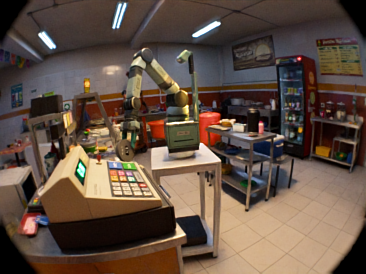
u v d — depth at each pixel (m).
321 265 0.845
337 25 2.155
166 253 0.504
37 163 0.804
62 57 4.106
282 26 3.538
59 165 0.547
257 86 4.883
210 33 4.609
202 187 1.632
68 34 3.088
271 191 2.298
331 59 2.616
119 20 2.963
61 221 0.382
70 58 4.223
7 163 2.472
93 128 2.762
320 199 1.801
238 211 1.982
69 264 0.372
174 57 5.500
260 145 2.401
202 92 6.064
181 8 2.939
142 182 0.585
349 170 2.259
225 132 2.177
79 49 4.285
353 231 1.001
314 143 3.291
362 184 1.701
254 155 2.085
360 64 1.965
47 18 2.010
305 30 2.989
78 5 2.037
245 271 1.095
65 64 4.192
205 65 5.970
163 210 0.496
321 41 2.701
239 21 3.598
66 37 3.216
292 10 2.522
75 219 0.400
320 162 2.896
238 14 3.188
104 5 2.325
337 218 1.328
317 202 1.763
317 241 1.152
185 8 2.948
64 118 0.900
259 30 4.106
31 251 0.317
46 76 3.986
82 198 0.405
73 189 0.393
